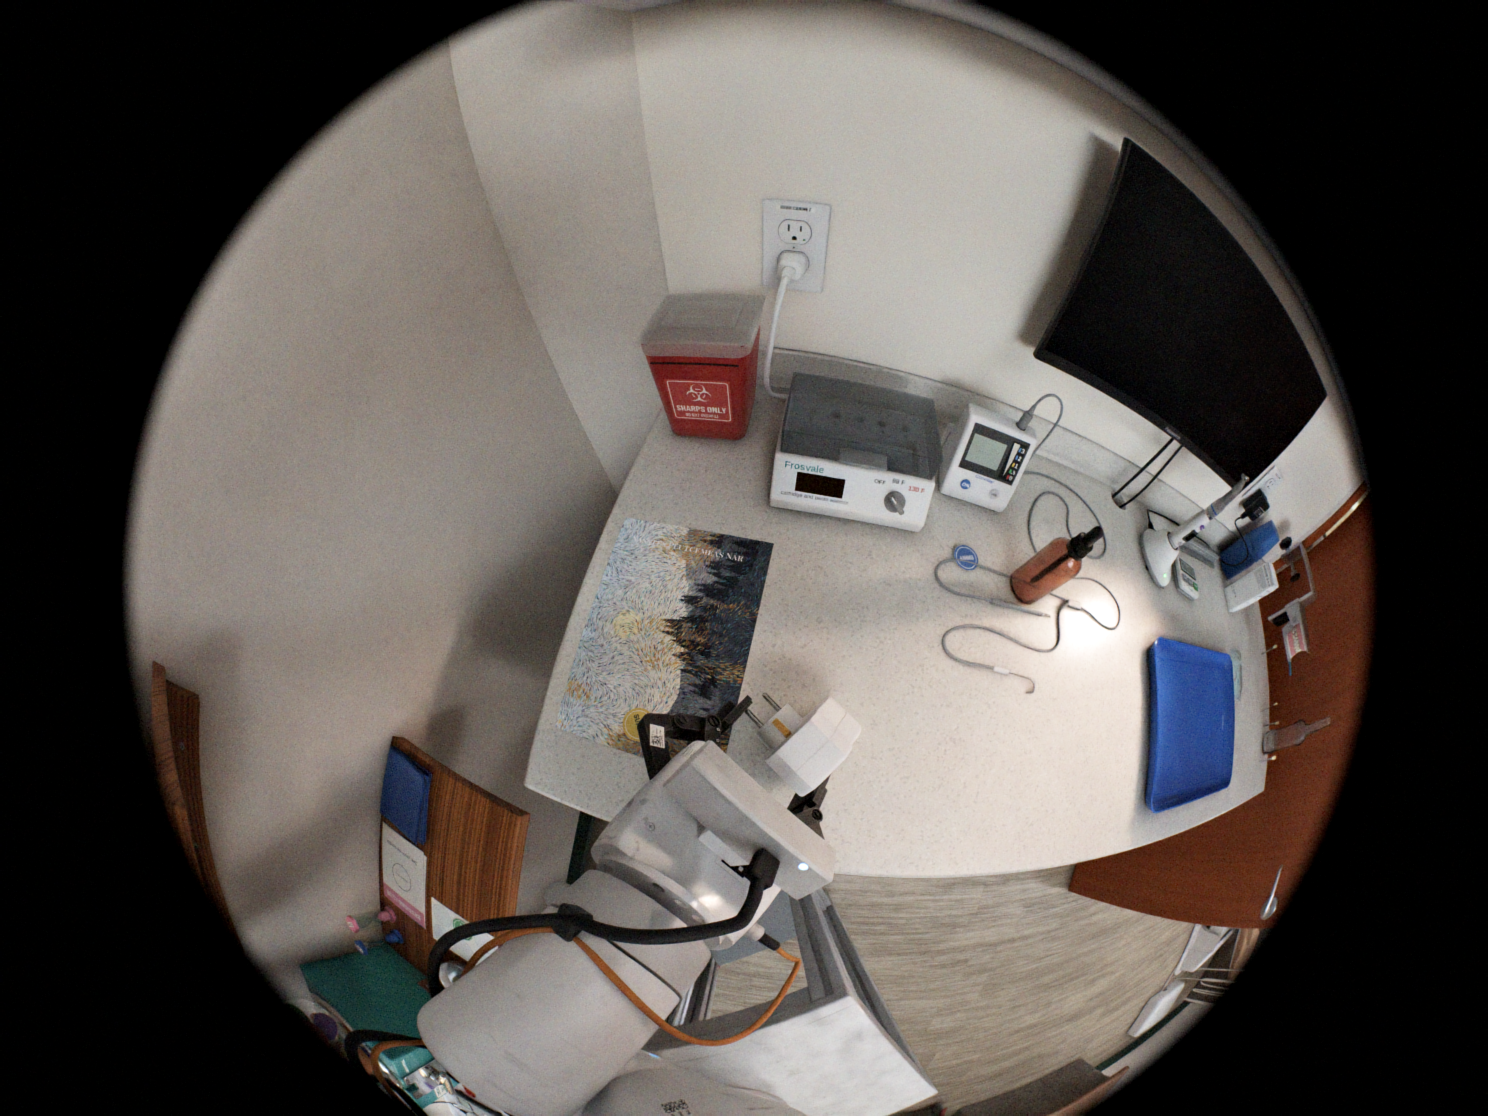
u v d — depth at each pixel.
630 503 0.426
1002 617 0.367
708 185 0.249
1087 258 0.162
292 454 0.161
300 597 0.200
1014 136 0.106
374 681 0.310
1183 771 0.260
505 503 0.528
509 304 0.386
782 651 0.360
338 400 0.198
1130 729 0.304
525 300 0.412
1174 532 0.337
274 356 0.097
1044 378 0.355
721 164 0.224
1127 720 0.309
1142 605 0.365
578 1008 0.067
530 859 0.678
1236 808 0.271
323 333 0.143
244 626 0.125
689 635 0.367
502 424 0.471
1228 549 0.367
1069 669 0.341
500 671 0.580
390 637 0.337
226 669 0.096
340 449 0.221
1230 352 0.114
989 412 0.347
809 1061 0.173
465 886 0.269
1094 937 0.675
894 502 0.364
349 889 0.185
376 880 0.241
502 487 0.512
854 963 0.507
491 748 0.560
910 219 0.244
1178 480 0.360
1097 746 0.302
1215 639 0.332
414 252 0.196
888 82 0.101
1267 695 0.259
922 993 0.729
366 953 0.132
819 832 0.230
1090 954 0.633
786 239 0.297
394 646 0.344
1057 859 0.257
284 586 0.177
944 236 0.248
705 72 0.114
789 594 0.382
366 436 0.251
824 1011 0.207
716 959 0.672
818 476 0.381
